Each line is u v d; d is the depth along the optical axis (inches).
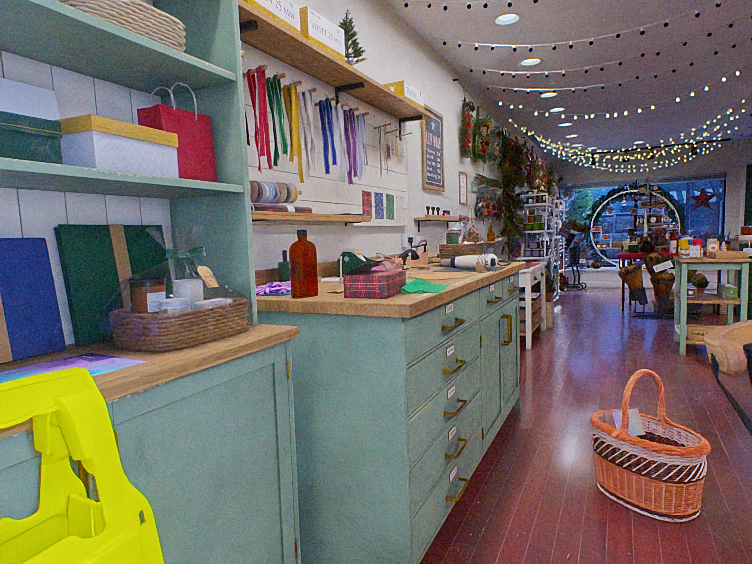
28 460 31.15
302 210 77.28
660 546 67.05
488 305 89.00
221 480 45.88
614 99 209.05
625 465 75.01
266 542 51.87
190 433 42.50
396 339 54.17
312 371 59.69
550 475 86.44
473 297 79.88
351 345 56.85
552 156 363.26
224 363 45.59
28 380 18.95
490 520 73.64
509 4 97.81
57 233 47.62
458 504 78.12
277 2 67.51
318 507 61.28
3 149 35.88
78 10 38.20
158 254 56.72
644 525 71.68
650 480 72.43
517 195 231.18
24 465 30.96
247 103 71.38
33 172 35.43
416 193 132.58
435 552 66.76
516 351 114.38
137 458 37.95
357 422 57.51
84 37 41.39
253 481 49.87
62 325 48.58
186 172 51.84
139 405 37.69
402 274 62.88
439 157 147.44
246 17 63.06
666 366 150.99
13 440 30.13
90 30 40.08
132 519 21.07
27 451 30.83
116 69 48.95
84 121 40.28
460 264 95.66
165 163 46.86
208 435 44.34
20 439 30.46
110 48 43.75
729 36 145.48
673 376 140.90
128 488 21.13
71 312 47.80
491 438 92.20
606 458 78.39
